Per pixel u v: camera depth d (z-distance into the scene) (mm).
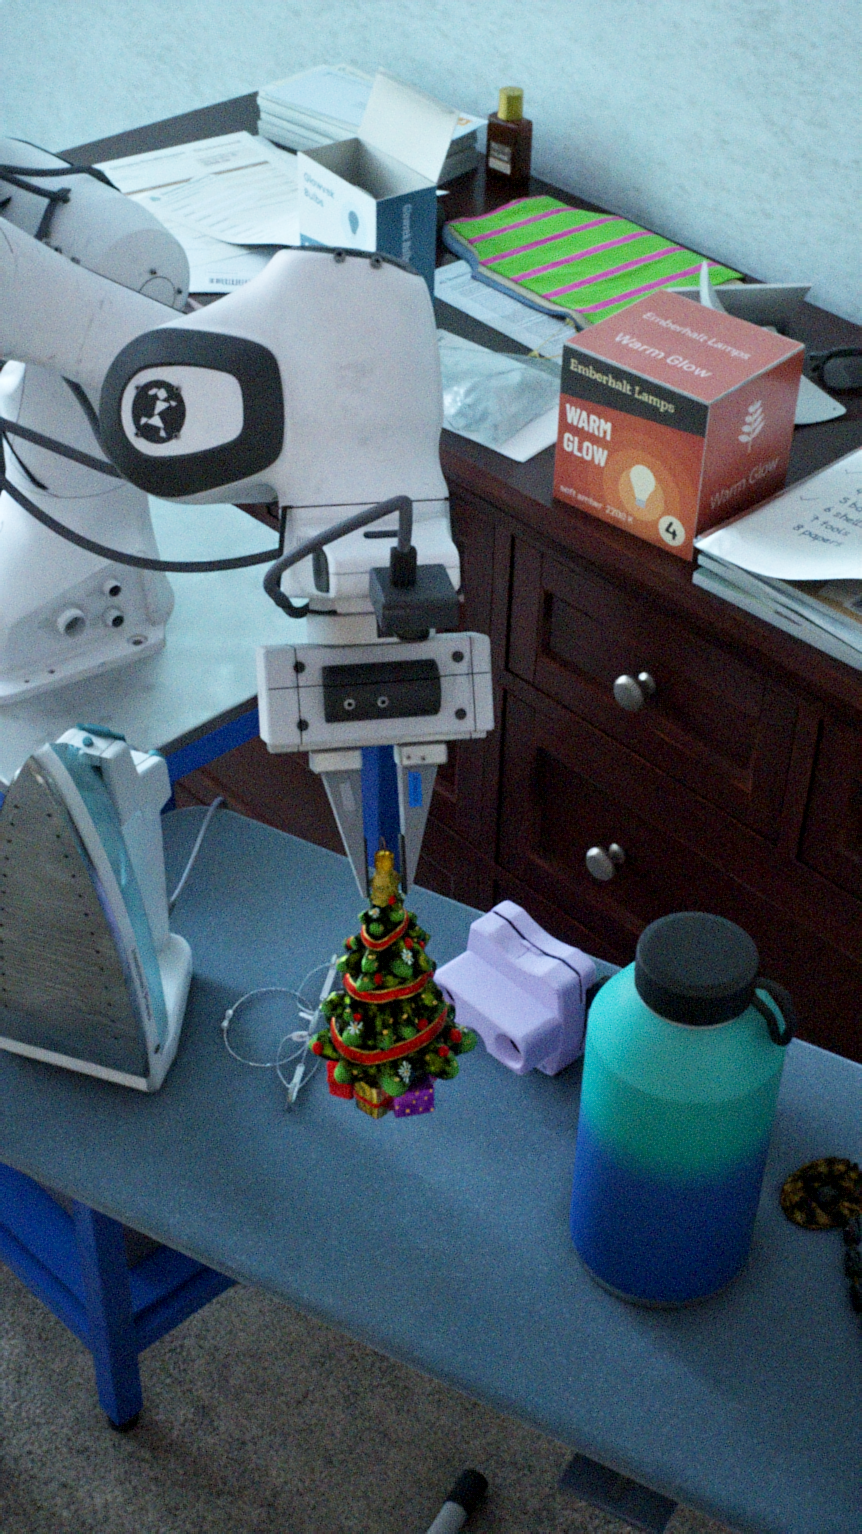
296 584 1069
